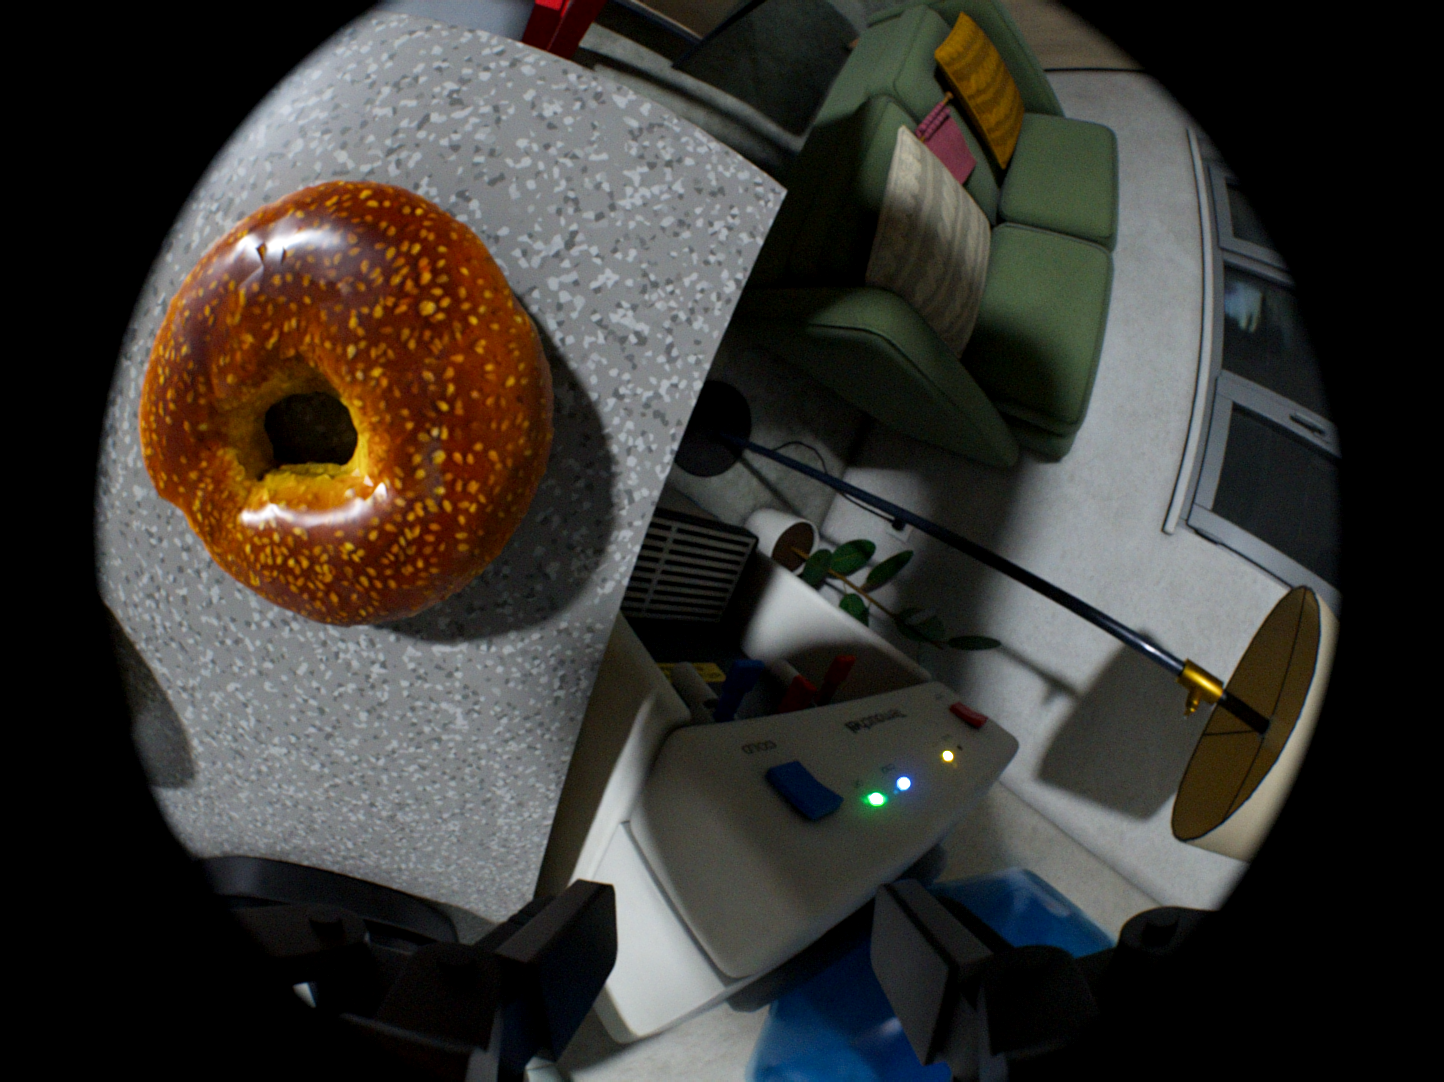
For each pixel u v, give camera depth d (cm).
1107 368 83.7
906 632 103.2
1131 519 77.1
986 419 81.8
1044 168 69.1
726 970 12.9
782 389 125.1
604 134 7.8
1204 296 53.9
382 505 6.6
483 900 16.1
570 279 9.2
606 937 5.7
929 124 60.6
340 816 10.2
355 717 9.8
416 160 5.8
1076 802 71.4
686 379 12.0
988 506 110.8
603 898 6.0
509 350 7.0
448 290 5.7
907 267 63.4
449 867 14.0
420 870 13.1
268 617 7.4
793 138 91.4
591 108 7.2
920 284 66.0
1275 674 22.7
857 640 44.2
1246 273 45.0
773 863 13.3
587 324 9.9
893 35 54.7
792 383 126.2
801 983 16.0
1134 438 77.5
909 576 127.5
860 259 69.4
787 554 129.9
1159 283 66.9
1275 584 40.5
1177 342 65.0
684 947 15.0
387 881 12.3
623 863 20.1
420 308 5.5
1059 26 47.8
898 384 75.7
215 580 6.1
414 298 5.4
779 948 11.9
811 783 17.5
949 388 70.8
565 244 8.8
